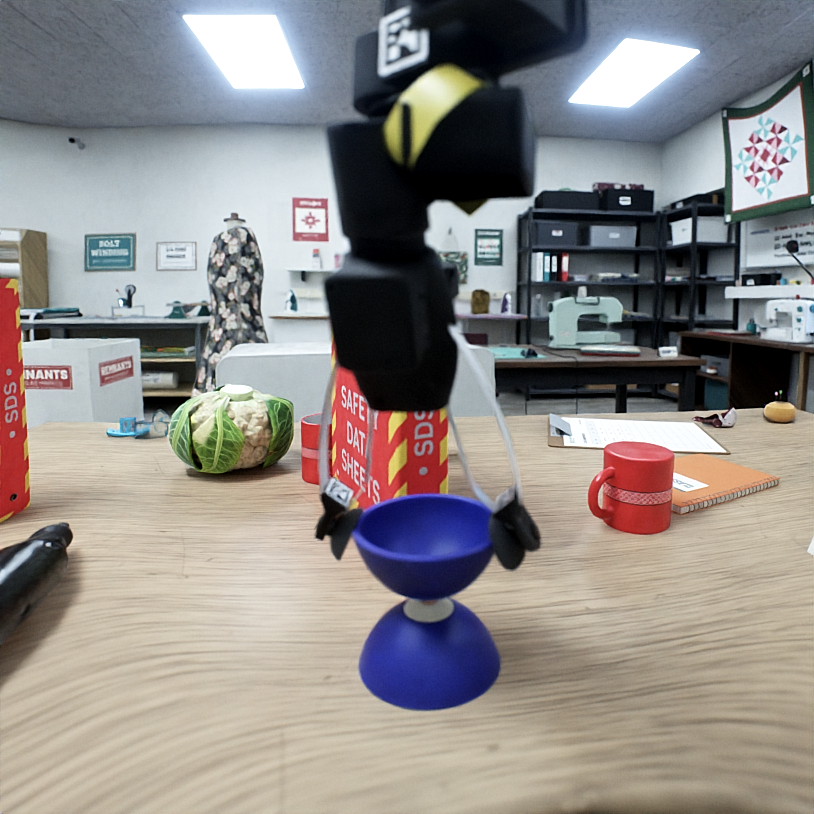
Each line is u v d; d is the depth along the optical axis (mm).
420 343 243
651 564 505
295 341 4456
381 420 515
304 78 3807
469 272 5199
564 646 377
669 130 4943
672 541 554
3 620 355
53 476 703
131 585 436
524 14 198
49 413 2406
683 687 323
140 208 4714
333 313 234
